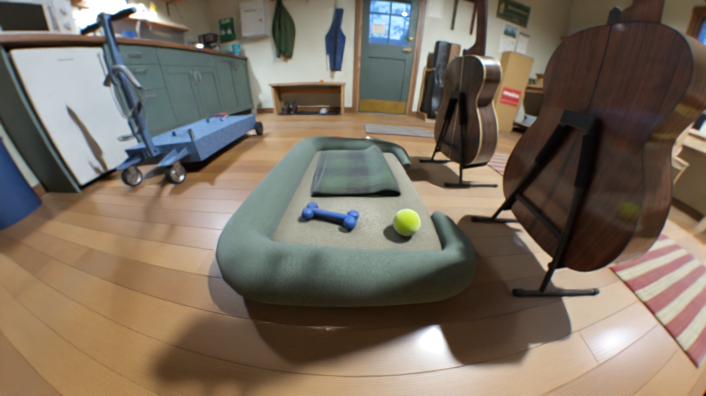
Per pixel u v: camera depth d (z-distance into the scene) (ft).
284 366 0.793
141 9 3.216
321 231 1.383
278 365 0.794
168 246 1.390
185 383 0.620
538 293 1.070
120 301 0.875
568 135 0.893
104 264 1.081
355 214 1.428
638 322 0.678
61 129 1.578
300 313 1.061
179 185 2.361
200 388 0.622
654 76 0.321
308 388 0.715
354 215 1.421
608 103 0.581
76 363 0.462
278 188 1.598
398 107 8.928
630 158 0.509
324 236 1.339
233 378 0.701
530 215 1.318
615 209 0.603
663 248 1.230
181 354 0.734
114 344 0.644
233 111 7.080
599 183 0.700
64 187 1.939
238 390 0.658
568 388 0.547
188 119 4.772
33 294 0.613
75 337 0.566
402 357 0.856
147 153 2.214
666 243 1.297
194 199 2.066
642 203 0.458
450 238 1.239
